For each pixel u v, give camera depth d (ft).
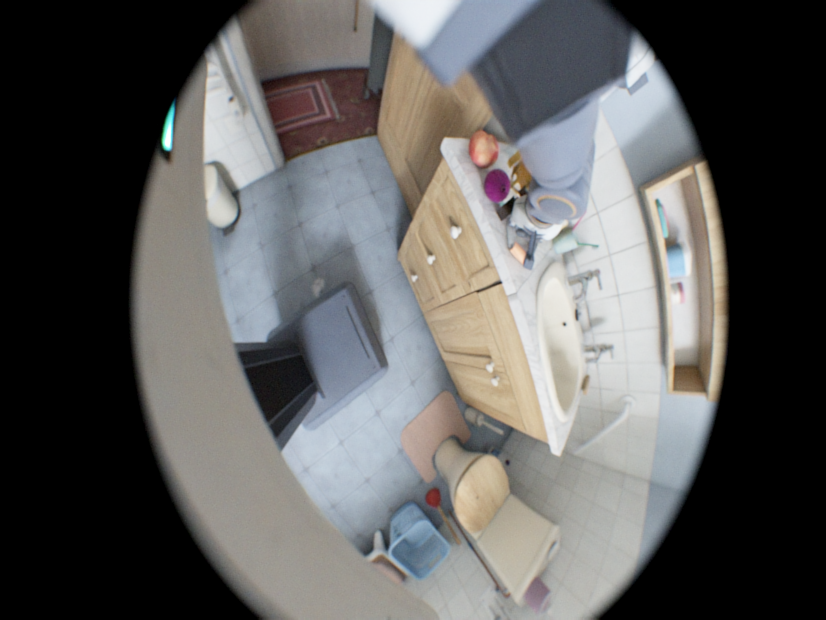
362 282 3.450
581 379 1.851
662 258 0.779
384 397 3.316
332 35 2.786
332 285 3.165
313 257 3.044
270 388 1.040
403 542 2.693
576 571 1.168
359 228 3.557
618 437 1.793
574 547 1.463
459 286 2.183
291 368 1.572
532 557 1.529
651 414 1.250
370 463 2.948
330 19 2.380
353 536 2.429
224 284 2.094
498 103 0.174
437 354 3.978
